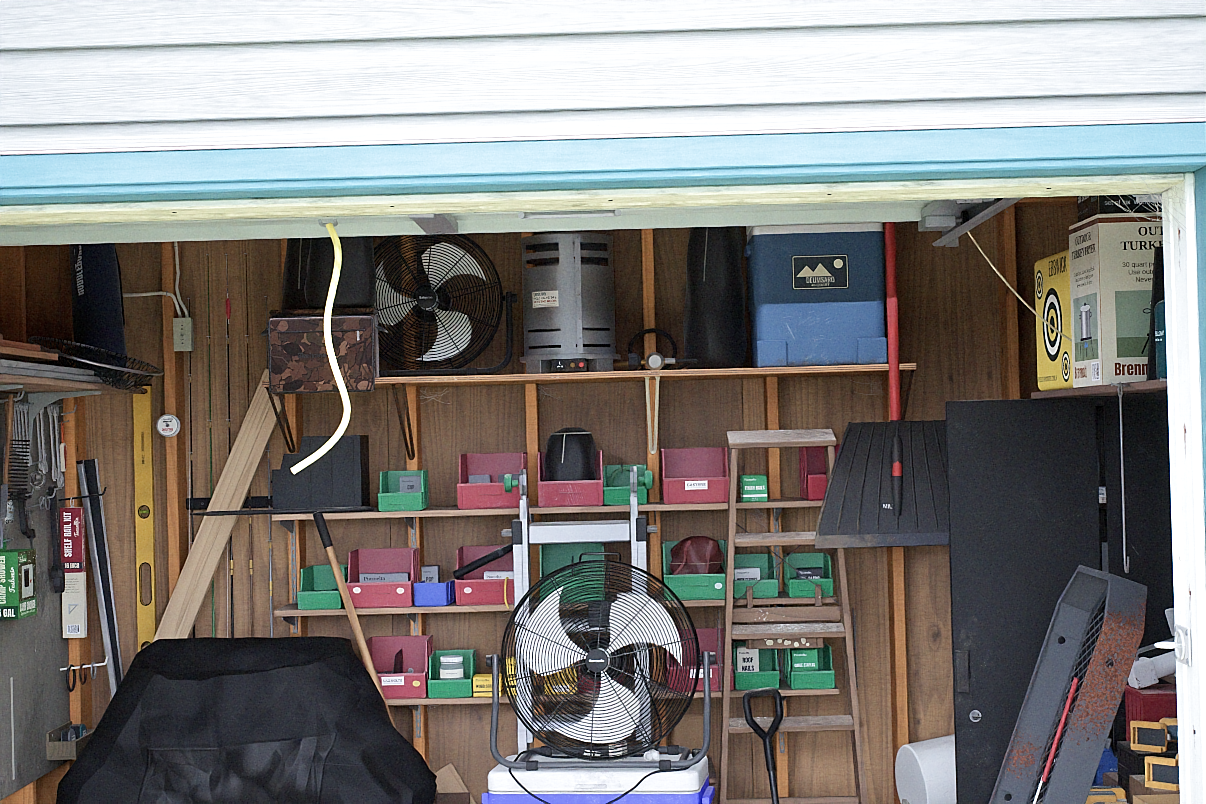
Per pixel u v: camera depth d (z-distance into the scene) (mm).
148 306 6865
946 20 2644
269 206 2706
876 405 6827
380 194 2704
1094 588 4870
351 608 6360
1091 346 4964
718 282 6481
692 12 2648
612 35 2662
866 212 4903
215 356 6859
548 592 6428
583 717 6272
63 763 6579
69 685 6534
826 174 2622
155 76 2657
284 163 2622
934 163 2618
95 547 6733
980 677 5757
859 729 6209
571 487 6429
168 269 6725
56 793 6683
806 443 6257
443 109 2651
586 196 2699
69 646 6711
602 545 6519
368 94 2653
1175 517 2770
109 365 5990
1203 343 2669
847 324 6304
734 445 6260
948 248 6832
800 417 6830
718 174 2621
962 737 5755
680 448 6677
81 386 5899
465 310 6850
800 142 2613
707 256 6486
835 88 2644
